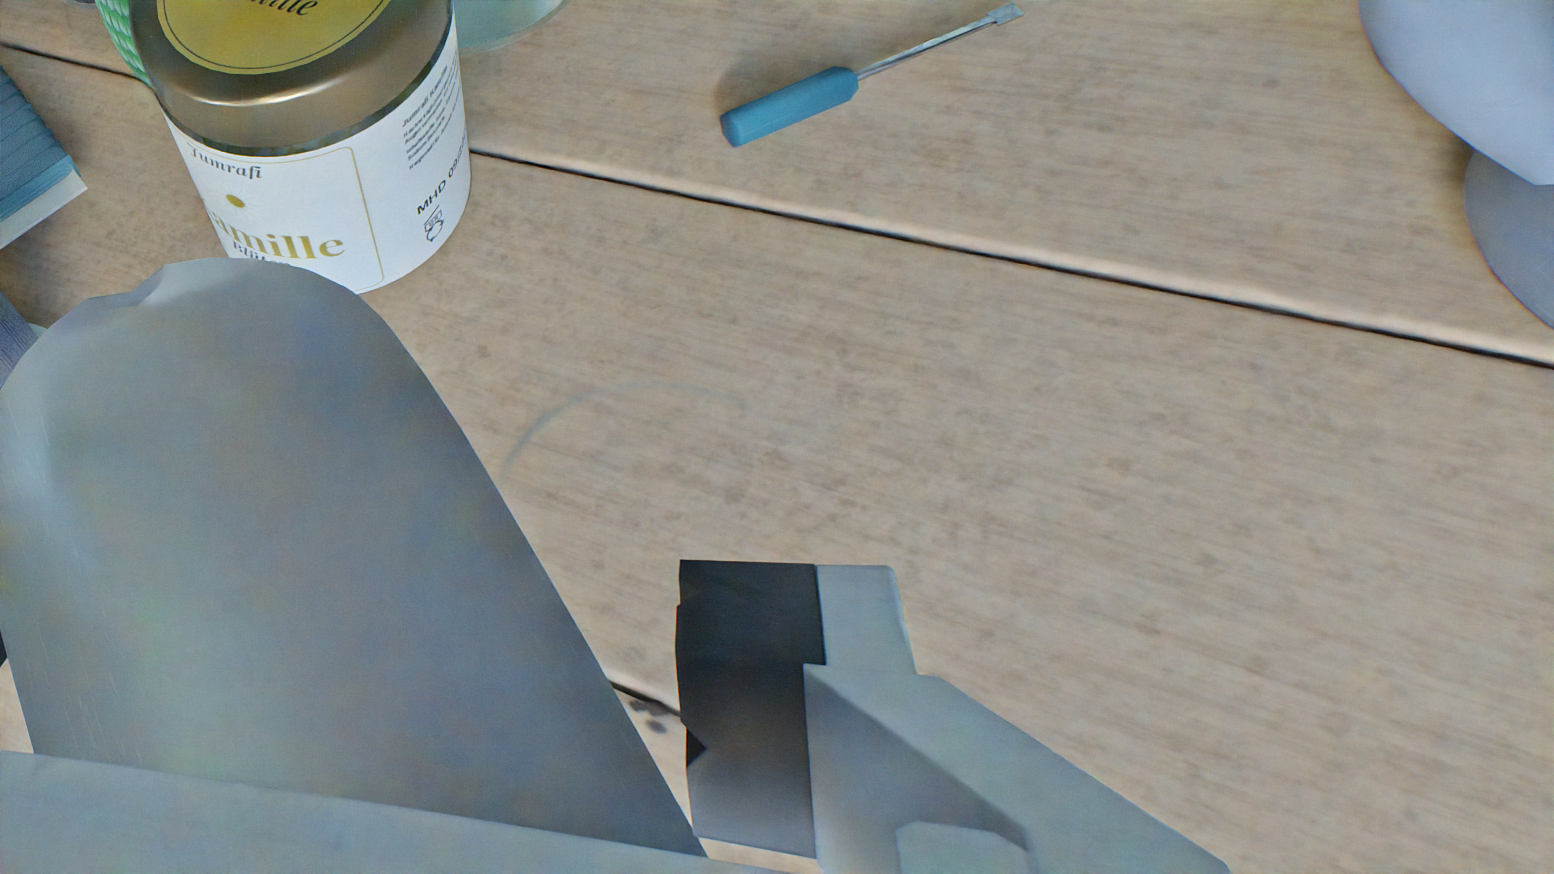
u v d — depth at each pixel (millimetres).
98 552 150
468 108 331
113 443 160
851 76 292
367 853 71
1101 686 234
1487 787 215
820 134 296
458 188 303
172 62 260
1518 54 209
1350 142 261
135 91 373
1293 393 246
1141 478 247
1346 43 270
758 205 295
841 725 90
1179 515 242
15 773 85
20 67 394
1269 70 272
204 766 135
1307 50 272
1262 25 277
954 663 242
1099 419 253
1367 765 220
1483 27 205
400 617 137
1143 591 239
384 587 139
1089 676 236
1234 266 258
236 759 136
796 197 291
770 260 287
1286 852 218
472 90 333
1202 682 231
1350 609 229
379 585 139
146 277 342
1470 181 245
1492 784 215
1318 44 271
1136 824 75
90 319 171
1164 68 279
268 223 289
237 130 258
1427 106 222
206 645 143
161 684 140
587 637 264
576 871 68
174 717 138
